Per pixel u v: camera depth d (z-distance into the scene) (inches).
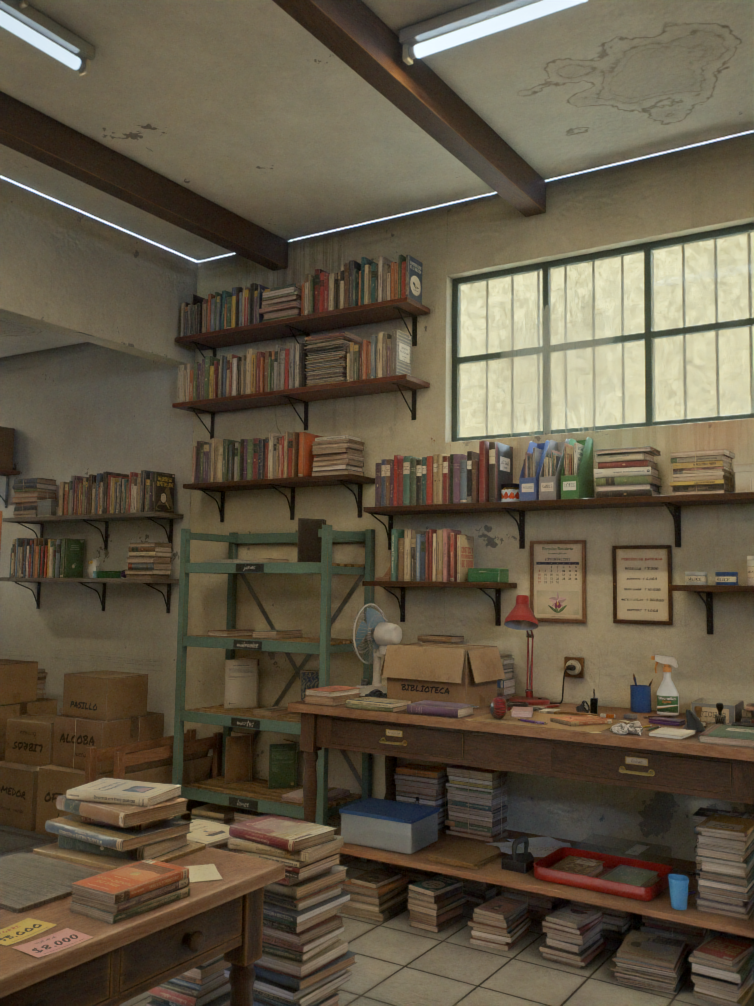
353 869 173.92
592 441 162.06
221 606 205.14
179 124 153.19
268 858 82.69
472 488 165.61
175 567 213.48
